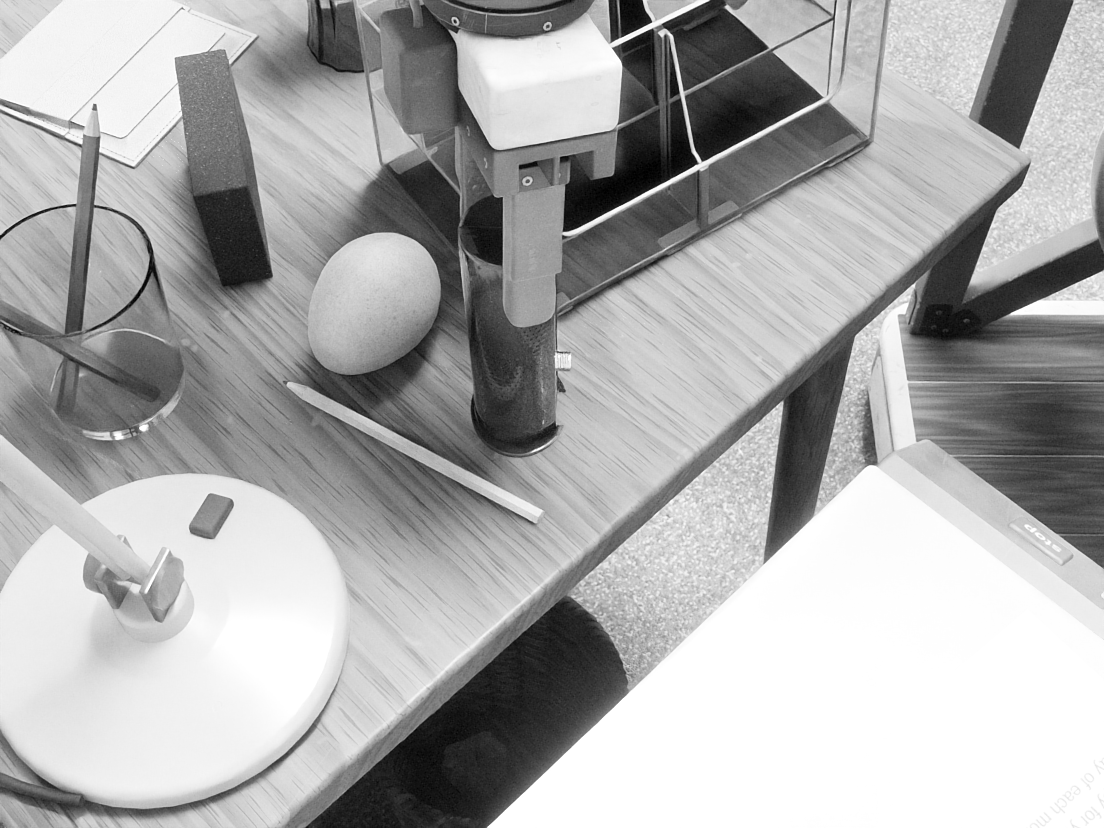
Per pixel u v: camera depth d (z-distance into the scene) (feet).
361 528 2.192
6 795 1.969
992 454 4.529
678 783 1.847
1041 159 5.889
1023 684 1.917
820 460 3.393
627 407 2.309
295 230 2.518
